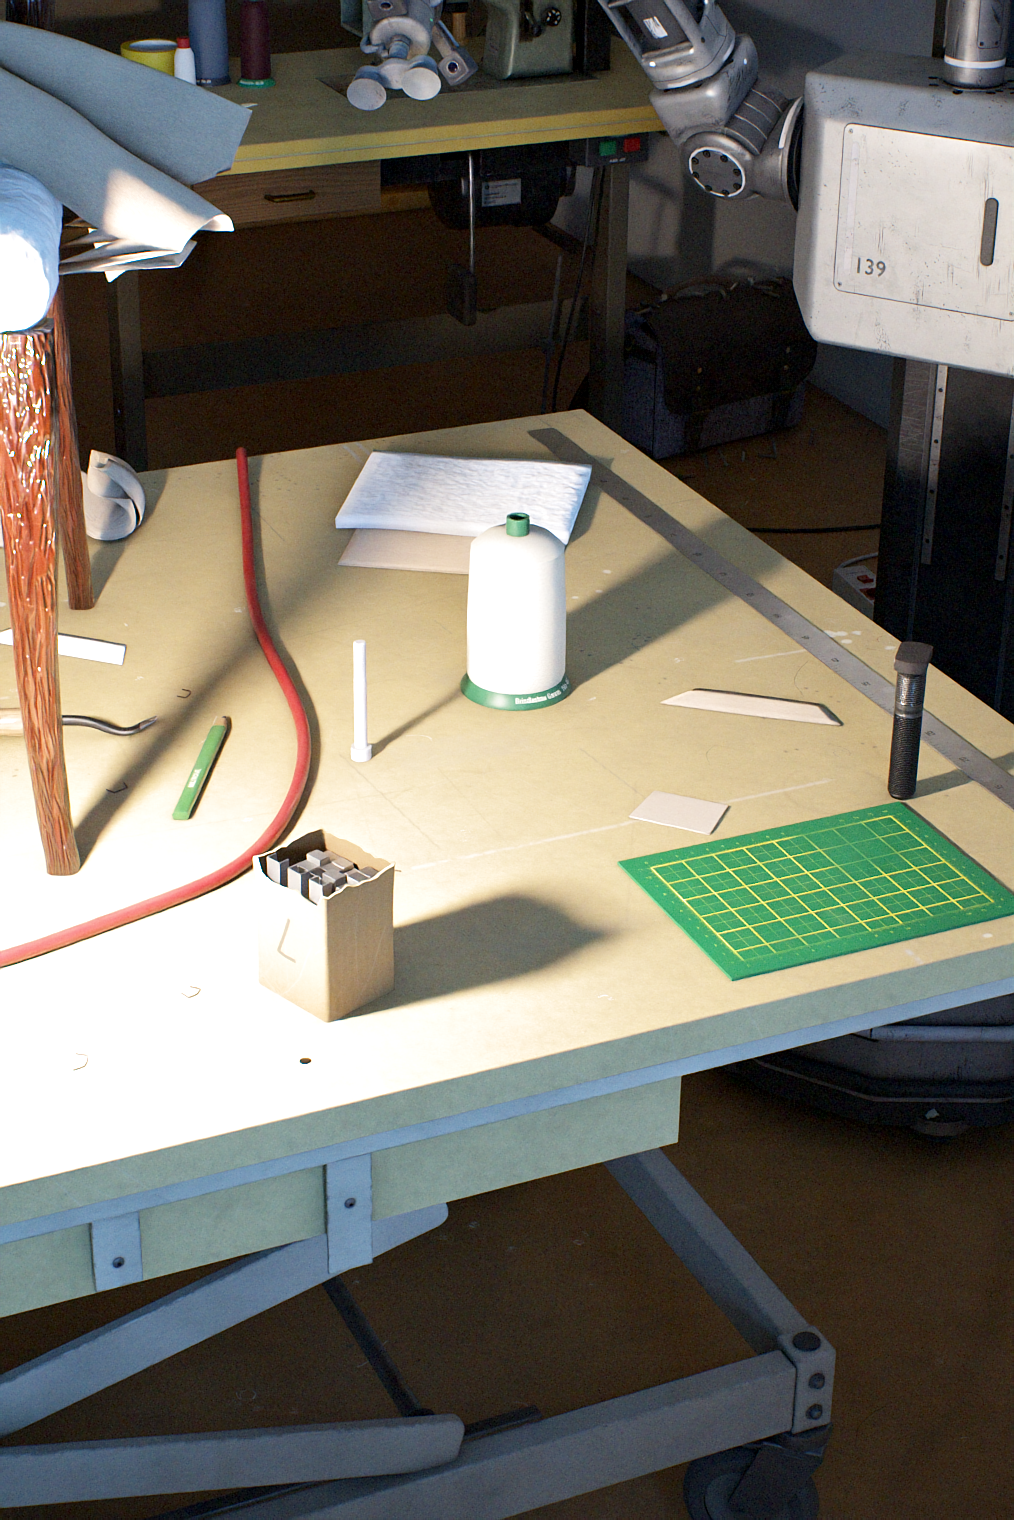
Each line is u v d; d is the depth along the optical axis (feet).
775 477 16.080
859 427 16.866
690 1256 8.300
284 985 5.904
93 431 16.628
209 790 6.782
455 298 14.101
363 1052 5.734
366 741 6.924
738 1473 7.966
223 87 13.852
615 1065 5.828
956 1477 8.428
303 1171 5.844
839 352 17.204
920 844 6.563
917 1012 6.326
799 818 6.690
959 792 6.824
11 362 5.824
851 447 16.548
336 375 17.613
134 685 7.317
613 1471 7.527
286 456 8.876
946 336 8.975
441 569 8.027
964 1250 9.454
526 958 6.082
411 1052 5.736
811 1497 7.940
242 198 12.997
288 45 18.112
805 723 7.163
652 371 16.030
